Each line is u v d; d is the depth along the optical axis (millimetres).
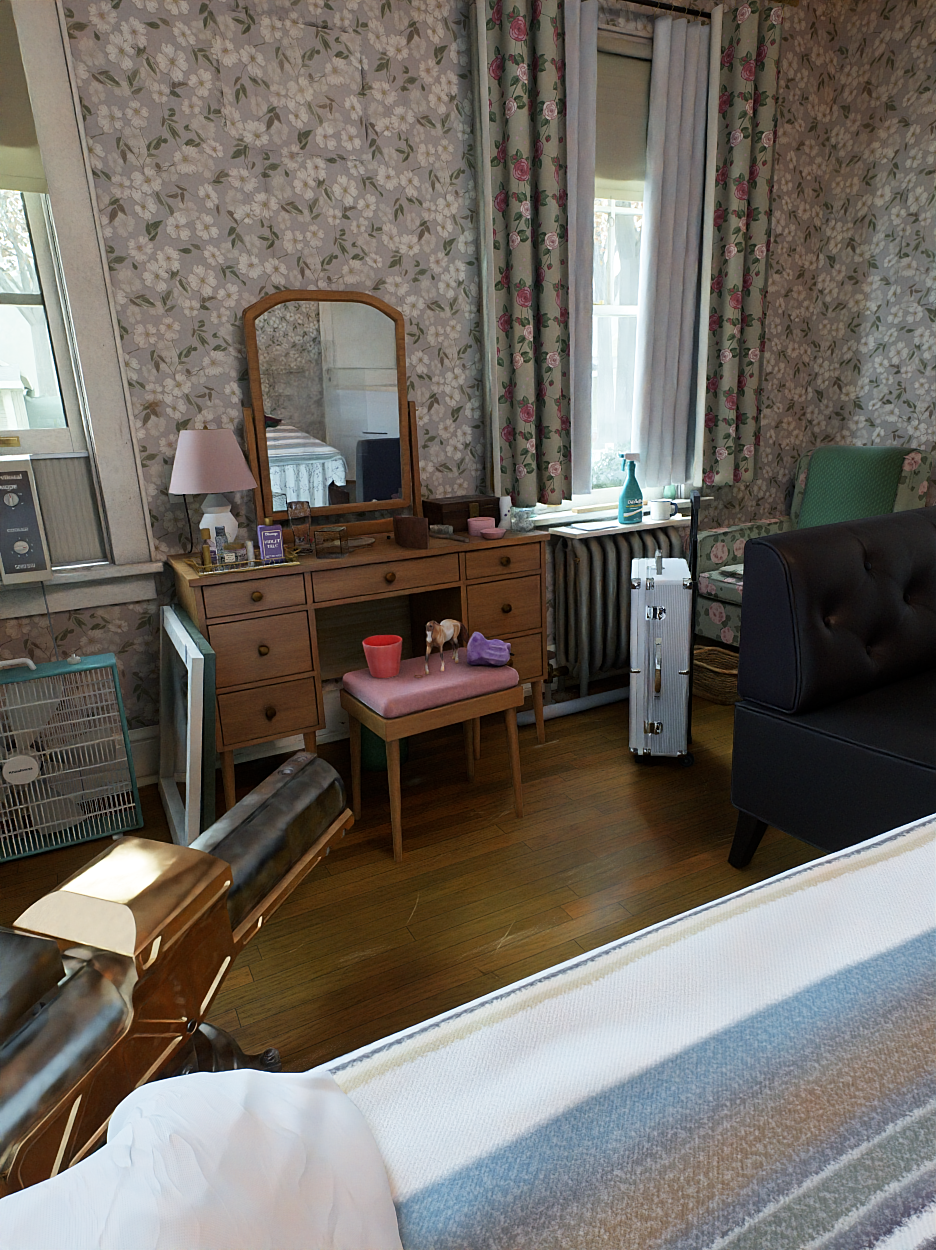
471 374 2786
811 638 1695
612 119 2778
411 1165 530
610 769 2506
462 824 2215
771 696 1771
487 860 2034
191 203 2278
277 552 2152
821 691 1724
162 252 2271
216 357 2395
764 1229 481
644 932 753
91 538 2404
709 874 1936
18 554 2141
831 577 1713
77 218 2148
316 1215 424
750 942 729
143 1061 1199
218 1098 456
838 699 1786
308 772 1663
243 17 2241
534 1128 551
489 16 2386
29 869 2104
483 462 2885
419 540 2319
